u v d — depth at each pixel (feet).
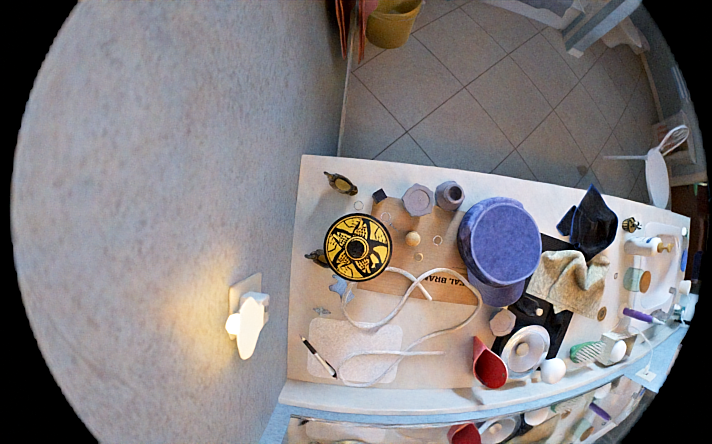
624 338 1.842
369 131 5.038
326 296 2.151
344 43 2.764
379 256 1.686
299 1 1.447
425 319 2.140
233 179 1.052
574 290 2.081
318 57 2.298
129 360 0.440
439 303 2.143
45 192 0.233
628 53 5.110
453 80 5.065
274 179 1.585
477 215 1.909
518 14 5.126
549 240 2.138
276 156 1.572
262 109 1.253
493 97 5.050
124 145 0.449
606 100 5.047
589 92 5.054
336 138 4.438
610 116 5.032
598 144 5.009
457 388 2.096
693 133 2.926
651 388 0.961
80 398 0.209
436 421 1.703
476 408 1.785
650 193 3.553
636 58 5.107
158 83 0.519
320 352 2.123
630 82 5.070
